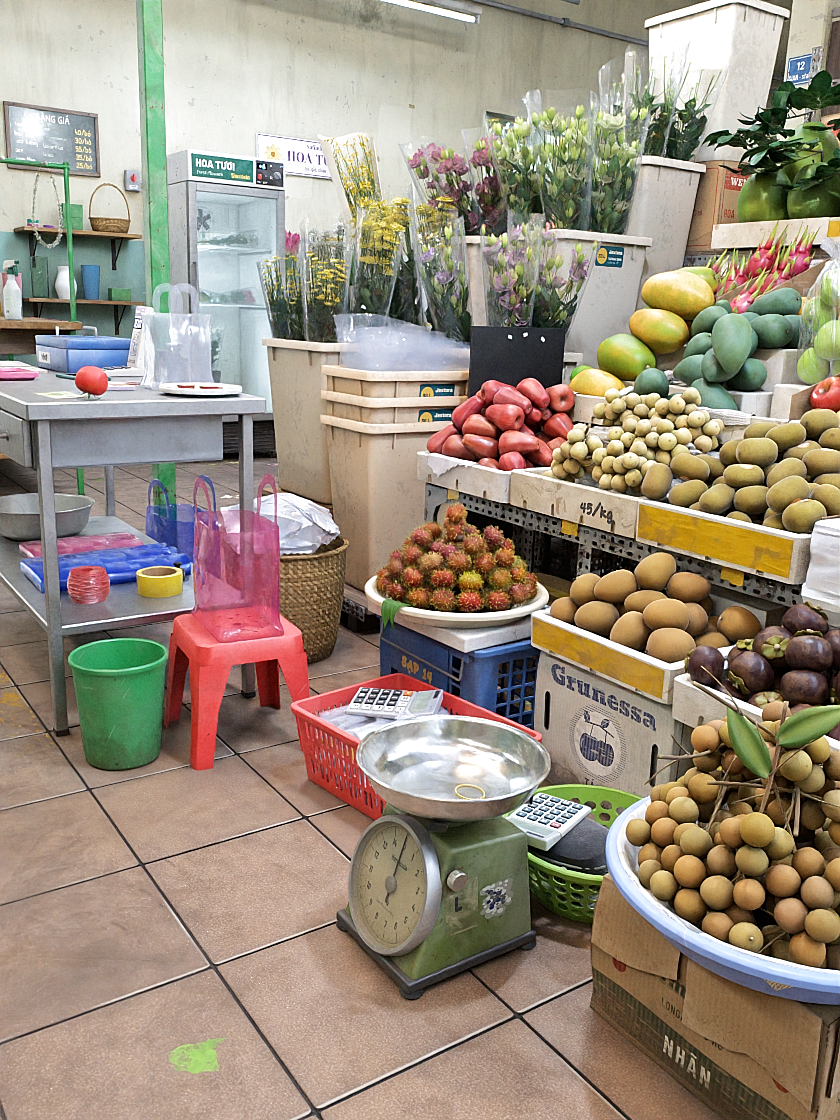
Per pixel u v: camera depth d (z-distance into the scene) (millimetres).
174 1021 1245
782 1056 1037
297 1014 1265
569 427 2347
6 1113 1096
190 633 1955
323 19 6096
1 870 1561
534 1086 1160
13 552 2572
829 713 1019
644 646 1700
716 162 3293
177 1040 1213
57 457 1949
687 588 1720
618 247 3081
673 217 3292
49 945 1383
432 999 1301
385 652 2199
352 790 1780
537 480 2094
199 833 1690
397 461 2706
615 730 1756
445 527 2076
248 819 1742
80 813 1743
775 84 8490
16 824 1699
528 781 1392
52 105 5350
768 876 1018
